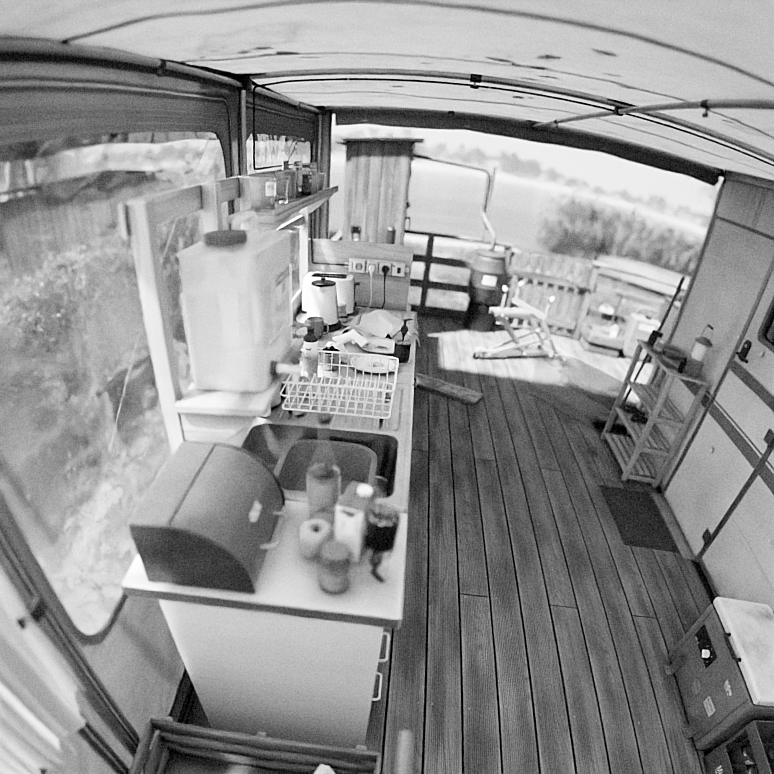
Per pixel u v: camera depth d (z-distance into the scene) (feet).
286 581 3.551
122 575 9.379
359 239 11.381
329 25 1.757
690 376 7.857
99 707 3.413
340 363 6.172
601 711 6.102
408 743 2.623
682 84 1.845
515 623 7.022
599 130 5.469
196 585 3.443
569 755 5.679
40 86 1.548
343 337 6.530
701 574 8.033
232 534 3.264
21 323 9.435
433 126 6.785
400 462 4.634
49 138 1.822
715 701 5.440
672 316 13.767
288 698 4.458
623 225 39.388
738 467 7.067
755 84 1.334
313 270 7.569
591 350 15.198
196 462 3.523
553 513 8.838
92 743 3.570
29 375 10.356
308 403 5.386
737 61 1.143
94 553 9.658
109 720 3.580
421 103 5.305
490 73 3.088
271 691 4.394
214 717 4.990
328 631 3.592
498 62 2.378
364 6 1.470
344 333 6.903
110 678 3.833
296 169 4.692
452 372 12.771
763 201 5.515
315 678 4.126
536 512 8.800
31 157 1.854
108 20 1.325
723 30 0.883
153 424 13.214
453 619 7.010
